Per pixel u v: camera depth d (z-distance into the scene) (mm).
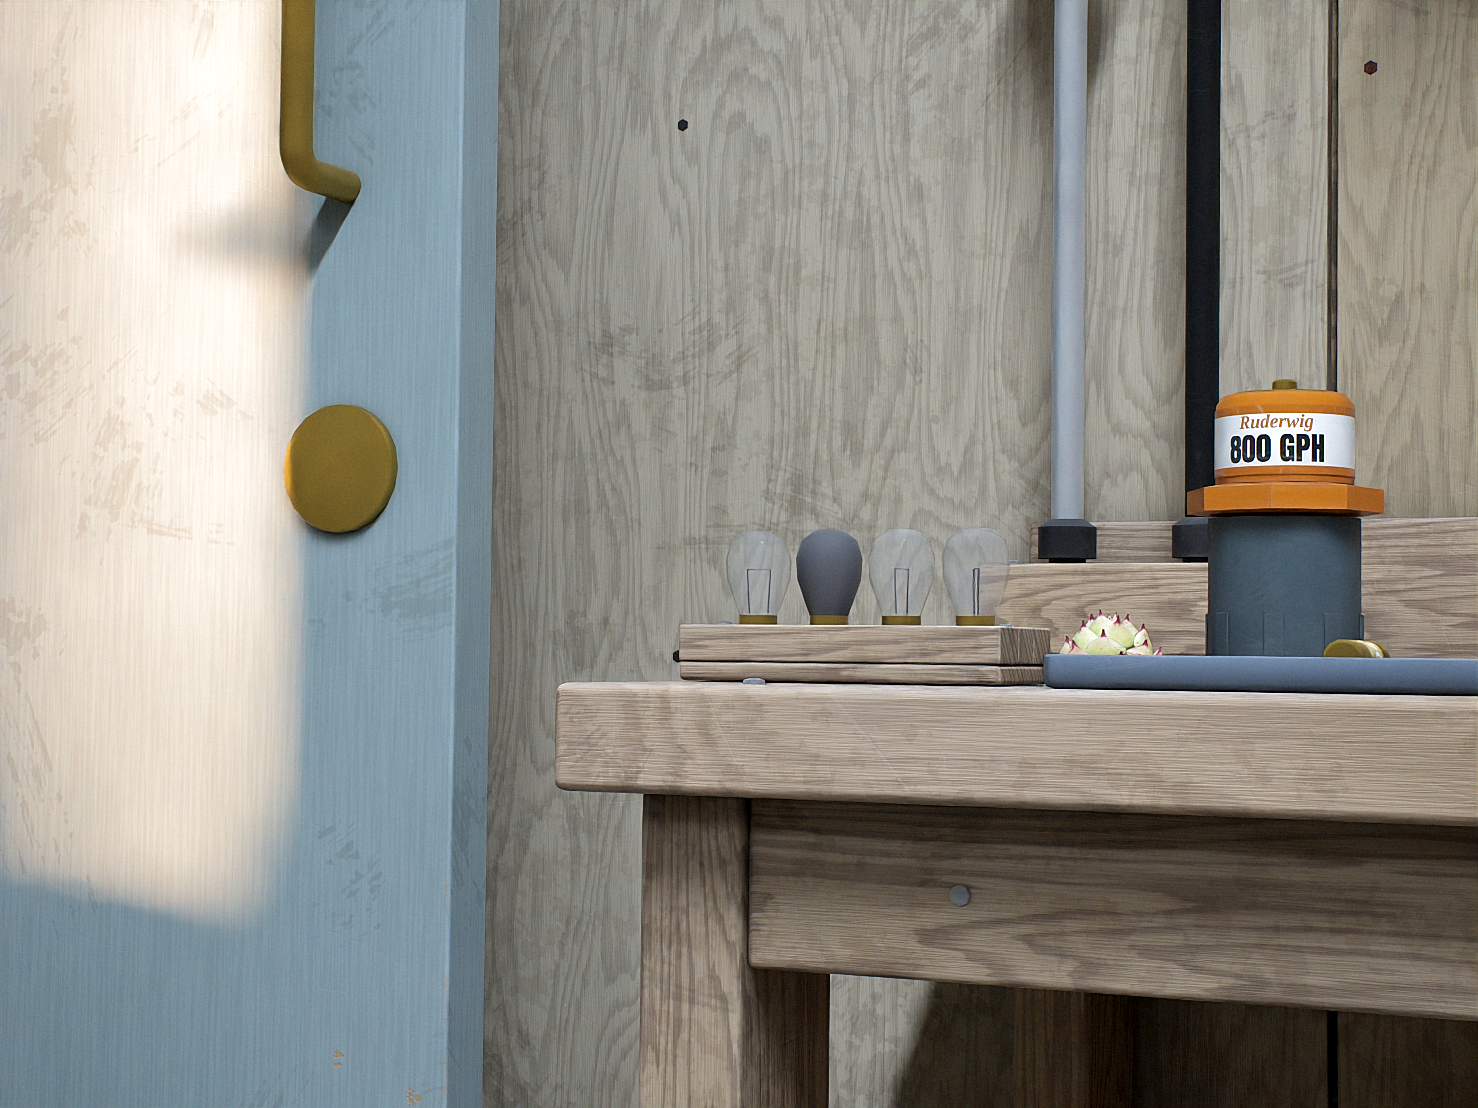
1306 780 747
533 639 1497
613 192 1487
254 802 1218
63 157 1284
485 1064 1497
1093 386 1354
